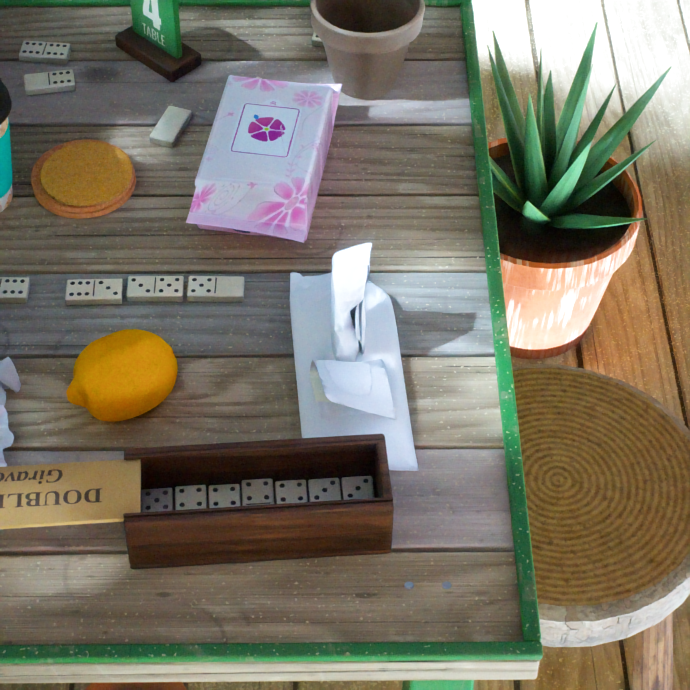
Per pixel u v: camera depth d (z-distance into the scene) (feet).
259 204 5.048
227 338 4.894
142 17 5.699
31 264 5.093
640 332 8.242
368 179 5.371
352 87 5.585
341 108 5.606
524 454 5.787
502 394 4.724
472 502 4.498
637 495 5.672
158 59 5.688
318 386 4.692
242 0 5.967
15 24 5.902
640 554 5.507
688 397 7.959
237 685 6.875
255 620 4.241
